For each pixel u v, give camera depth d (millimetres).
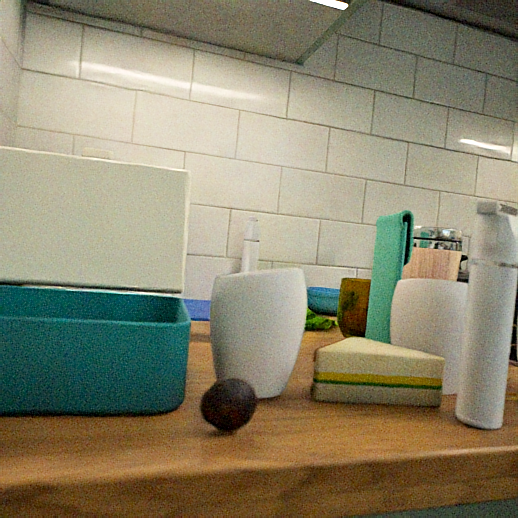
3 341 253
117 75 760
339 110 892
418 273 560
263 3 660
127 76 765
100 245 411
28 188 413
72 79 739
